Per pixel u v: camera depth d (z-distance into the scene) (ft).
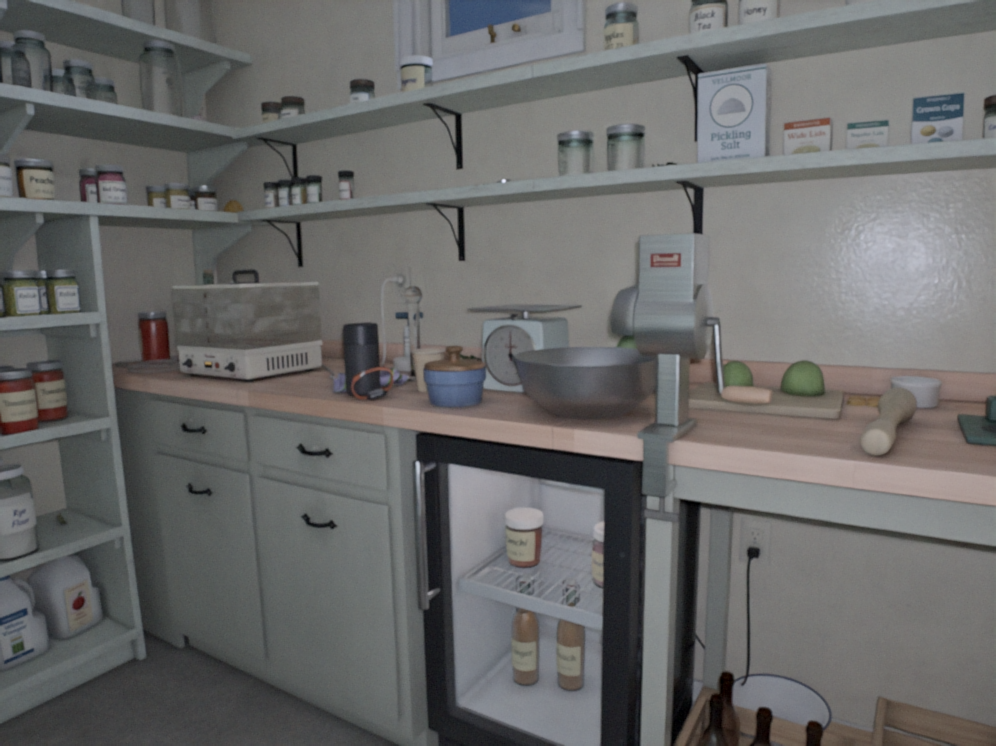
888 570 4.637
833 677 4.934
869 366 4.536
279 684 5.962
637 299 3.497
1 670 5.636
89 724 5.439
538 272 5.815
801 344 4.755
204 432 5.667
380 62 6.419
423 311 6.550
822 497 3.190
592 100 5.337
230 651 6.024
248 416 5.387
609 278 5.473
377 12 6.357
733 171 4.264
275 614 5.500
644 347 3.523
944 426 3.563
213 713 5.614
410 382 5.458
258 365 5.648
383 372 5.258
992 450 3.063
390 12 6.275
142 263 7.377
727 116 4.478
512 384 4.883
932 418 3.763
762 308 4.866
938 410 3.973
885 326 4.450
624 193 5.266
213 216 6.824
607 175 4.721
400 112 5.901
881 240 4.392
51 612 6.145
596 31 5.237
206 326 5.766
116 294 7.144
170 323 7.722
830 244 4.564
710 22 4.380
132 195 7.219
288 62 7.077
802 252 4.667
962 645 4.437
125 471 6.715
